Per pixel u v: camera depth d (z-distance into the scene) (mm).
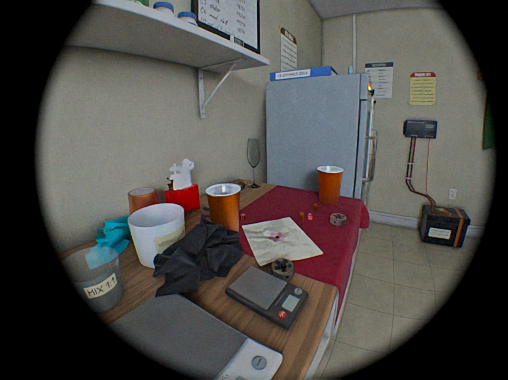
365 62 2049
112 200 542
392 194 2128
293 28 1535
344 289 426
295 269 402
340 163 875
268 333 268
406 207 2071
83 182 472
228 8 866
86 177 478
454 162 1775
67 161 435
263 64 741
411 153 1973
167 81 668
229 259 429
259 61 699
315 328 273
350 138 837
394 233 2001
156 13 355
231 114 979
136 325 242
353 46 2066
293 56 1568
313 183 953
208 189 529
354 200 734
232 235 488
